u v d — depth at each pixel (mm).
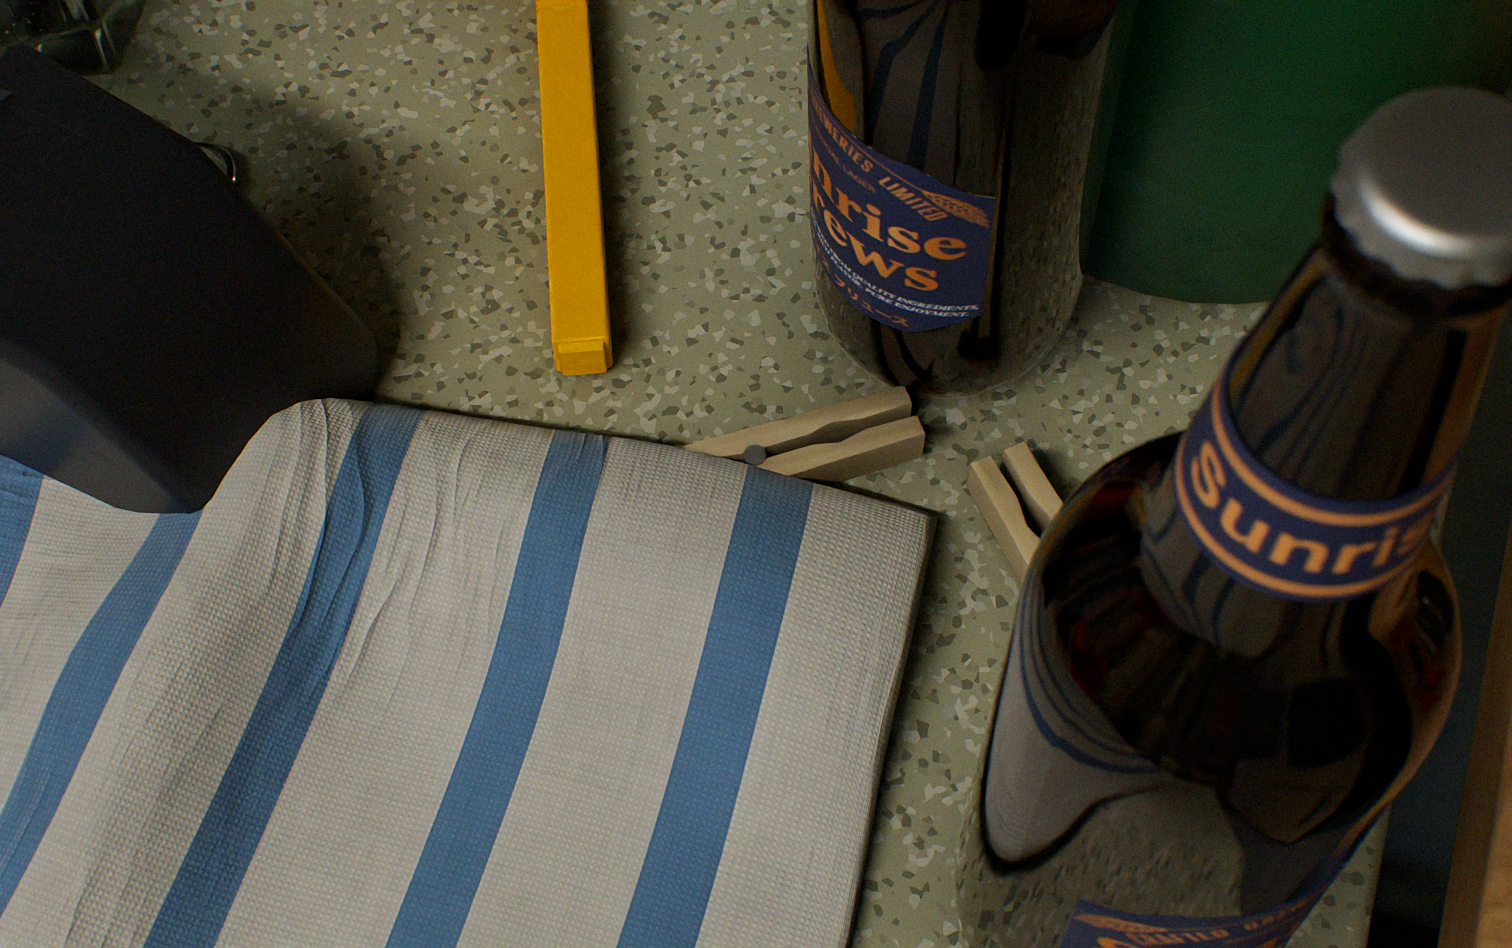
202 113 509
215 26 522
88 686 404
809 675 418
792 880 410
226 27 521
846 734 417
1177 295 476
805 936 405
